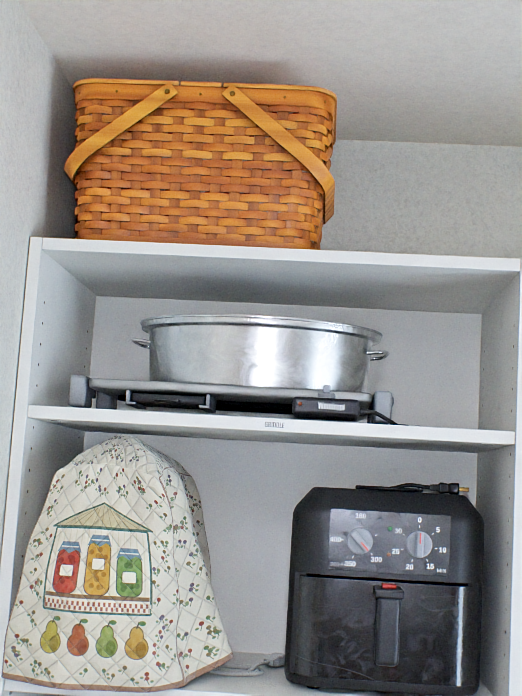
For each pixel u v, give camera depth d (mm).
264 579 1859
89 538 1472
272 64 1638
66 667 1457
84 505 1484
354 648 1507
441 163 1954
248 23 1497
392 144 1964
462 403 1883
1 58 1409
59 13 1500
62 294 1707
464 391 1885
